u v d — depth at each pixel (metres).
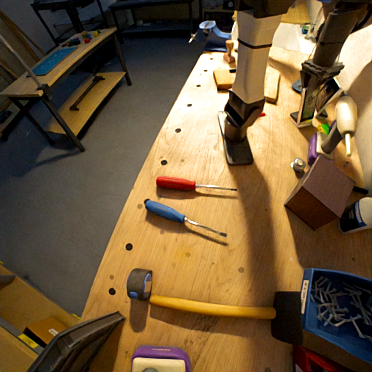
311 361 0.269
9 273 1.134
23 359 0.606
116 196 1.511
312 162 0.456
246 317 0.300
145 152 1.687
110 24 3.344
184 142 0.556
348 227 0.343
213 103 0.625
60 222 1.447
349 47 0.631
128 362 0.298
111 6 2.420
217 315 0.311
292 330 0.256
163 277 0.389
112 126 1.901
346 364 0.267
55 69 1.232
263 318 0.293
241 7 0.244
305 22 1.097
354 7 0.288
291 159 0.492
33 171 1.768
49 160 1.805
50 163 1.781
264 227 0.417
